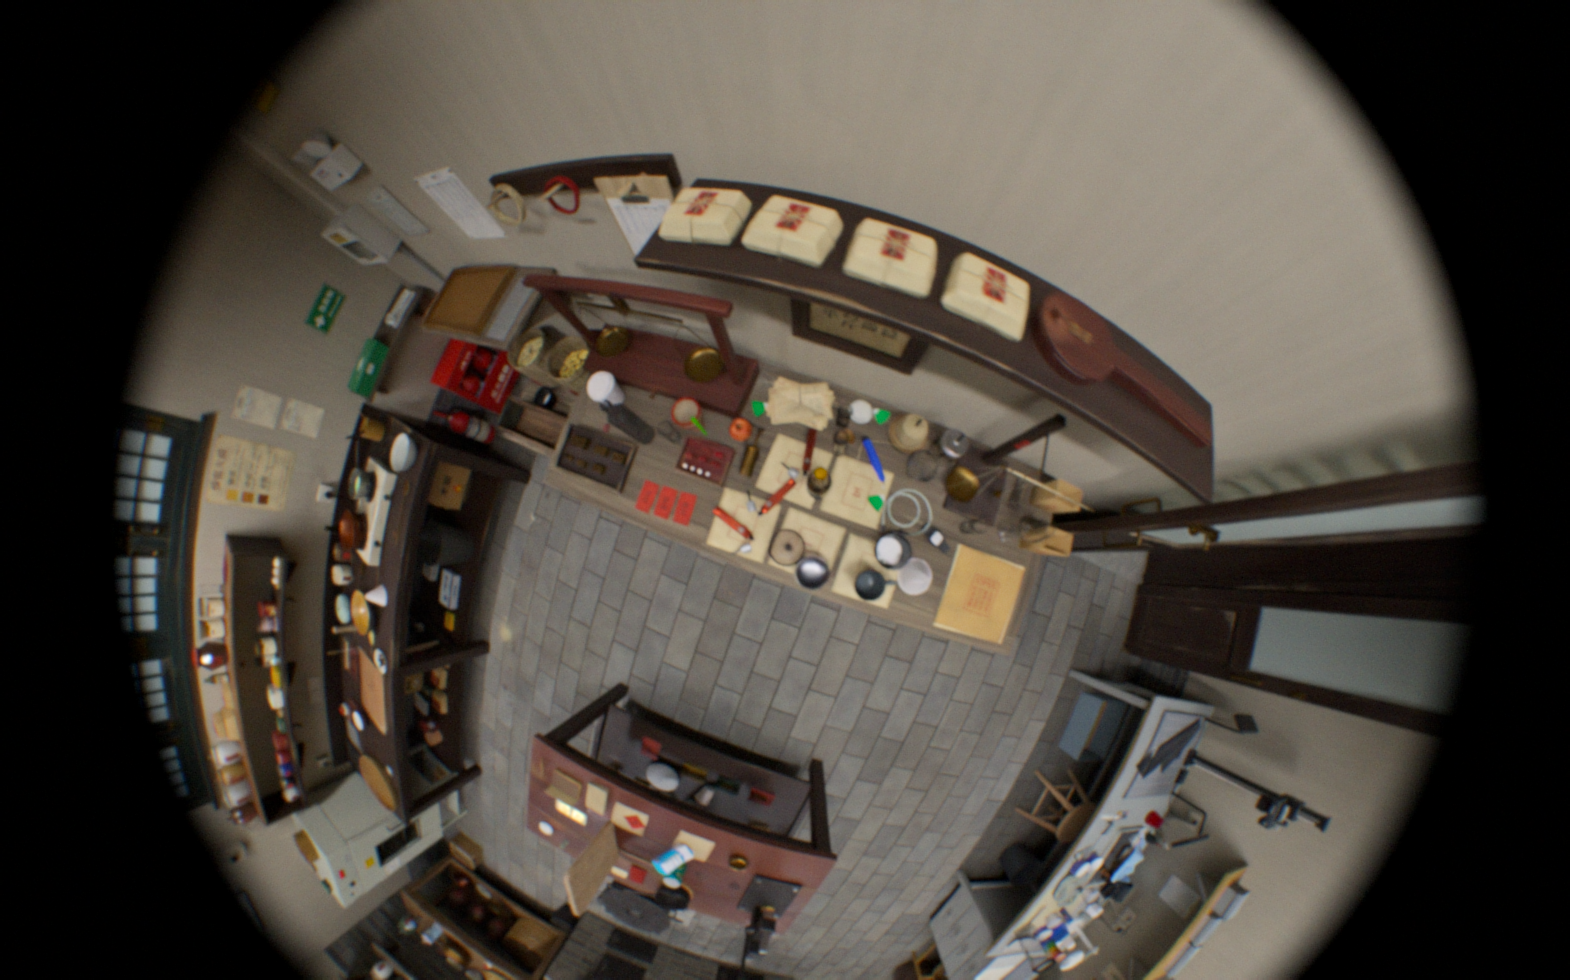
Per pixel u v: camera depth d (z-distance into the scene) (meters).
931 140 0.289
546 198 0.425
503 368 1.794
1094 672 1.771
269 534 0.561
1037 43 0.120
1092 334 0.380
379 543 1.016
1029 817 1.521
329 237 0.419
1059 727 1.737
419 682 1.543
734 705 1.791
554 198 0.516
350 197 0.357
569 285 0.665
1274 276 0.153
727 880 0.943
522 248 0.721
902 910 1.580
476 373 1.650
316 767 0.636
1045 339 0.387
